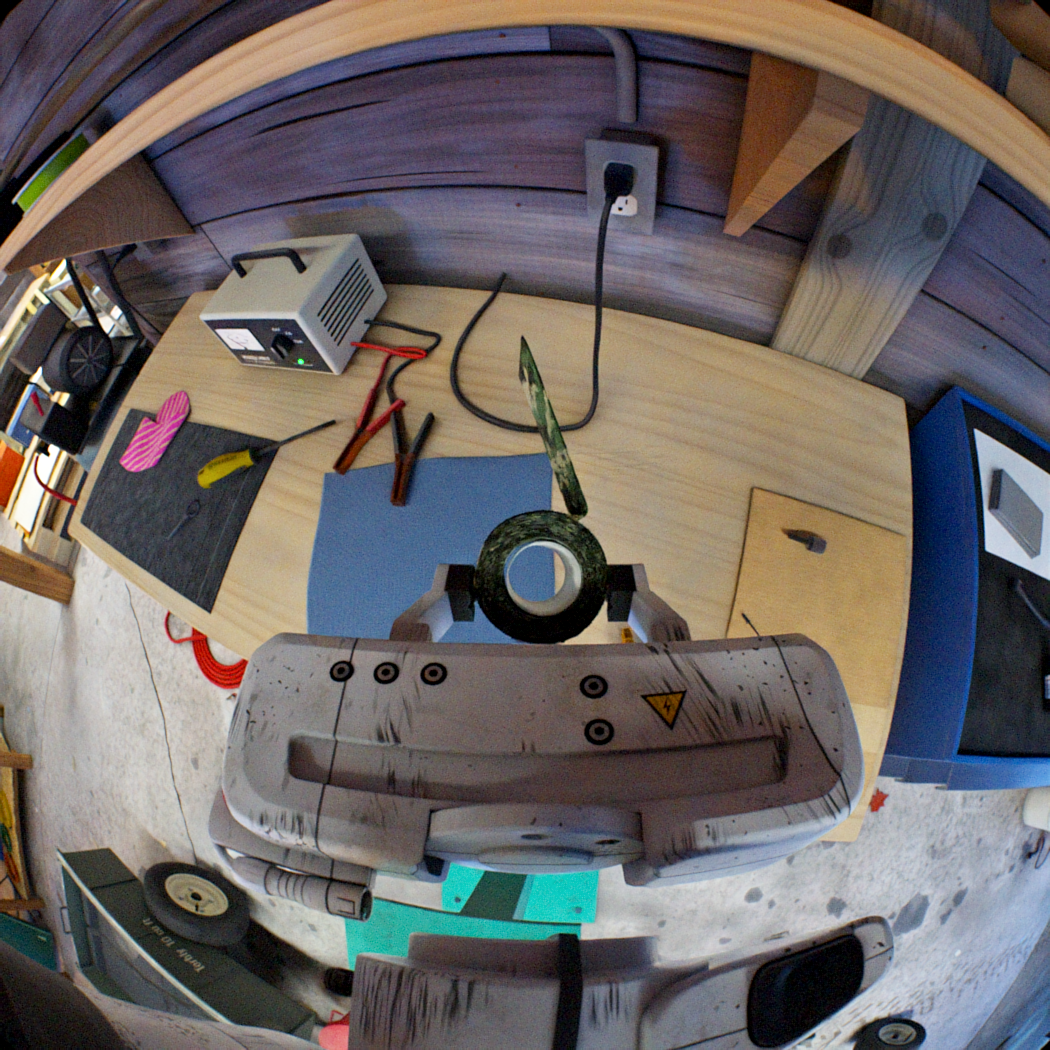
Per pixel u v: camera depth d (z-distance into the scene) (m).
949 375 0.438
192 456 0.583
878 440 0.475
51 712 1.412
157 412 0.636
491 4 0.051
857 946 0.052
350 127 0.394
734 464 0.487
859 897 0.904
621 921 1.024
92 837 1.178
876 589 0.417
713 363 0.532
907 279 0.342
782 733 0.116
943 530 0.421
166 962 0.581
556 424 0.182
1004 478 0.356
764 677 0.132
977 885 0.750
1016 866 0.700
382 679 0.137
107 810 1.231
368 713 0.128
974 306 0.323
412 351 0.577
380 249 0.612
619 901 1.050
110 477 0.606
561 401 0.535
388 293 0.634
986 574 0.347
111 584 1.588
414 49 0.285
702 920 0.988
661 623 0.164
